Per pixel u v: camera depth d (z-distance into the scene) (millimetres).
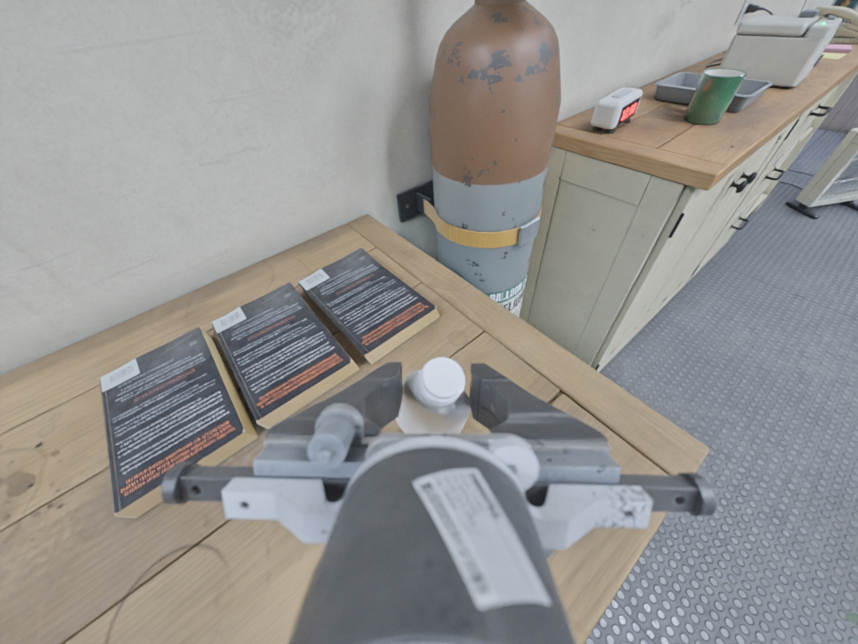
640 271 838
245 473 110
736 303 1563
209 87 392
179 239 456
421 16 502
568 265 992
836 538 935
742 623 831
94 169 368
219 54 382
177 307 476
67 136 342
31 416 366
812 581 877
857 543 925
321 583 60
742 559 917
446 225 595
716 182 633
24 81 308
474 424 327
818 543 930
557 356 376
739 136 716
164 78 364
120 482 287
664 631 830
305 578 251
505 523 67
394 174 624
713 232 1192
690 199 680
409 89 552
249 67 405
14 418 365
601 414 326
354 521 70
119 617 243
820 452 1093
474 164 487
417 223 732
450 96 448
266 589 248
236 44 387
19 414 368
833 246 1801
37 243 370
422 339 406
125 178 388
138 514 285
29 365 418
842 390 1235
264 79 421
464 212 552
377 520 66
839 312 1487
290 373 356
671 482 107
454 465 80
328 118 495
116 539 278
